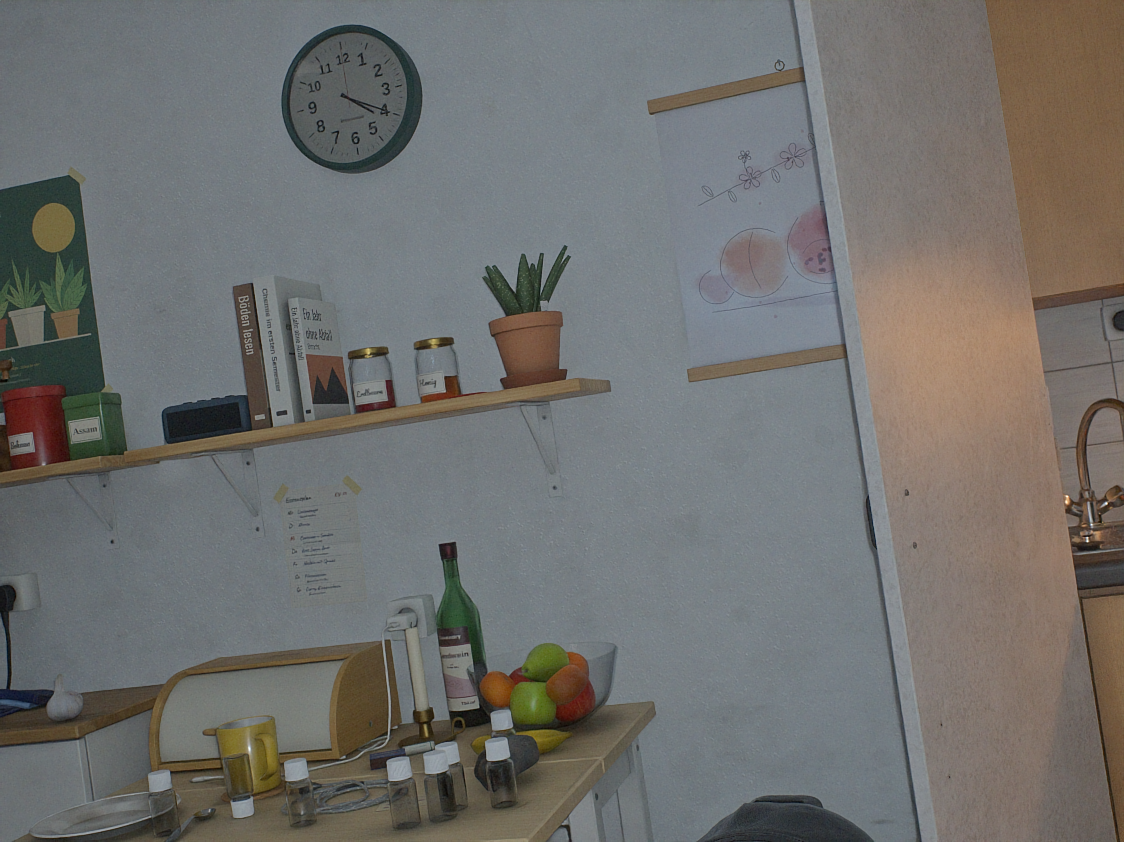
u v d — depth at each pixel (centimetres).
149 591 241.1
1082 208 222.2
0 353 249.1
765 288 209.1
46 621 247.2
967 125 188.5
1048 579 189.4
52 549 246.6
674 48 213.4
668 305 214.2
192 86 237.4
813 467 208.3
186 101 237.8
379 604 228.7
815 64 158.6
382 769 191.8
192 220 237.7
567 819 184.6
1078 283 222.5
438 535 225.6
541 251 220.0
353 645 223.7
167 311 239.4
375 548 228.8
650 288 215.0
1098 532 240.3
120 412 234.9
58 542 246.2
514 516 221.8
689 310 212.5
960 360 177.0
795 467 209.0
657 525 215.2
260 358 213.4
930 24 183.5
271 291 212.5
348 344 229.7
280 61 232.6
